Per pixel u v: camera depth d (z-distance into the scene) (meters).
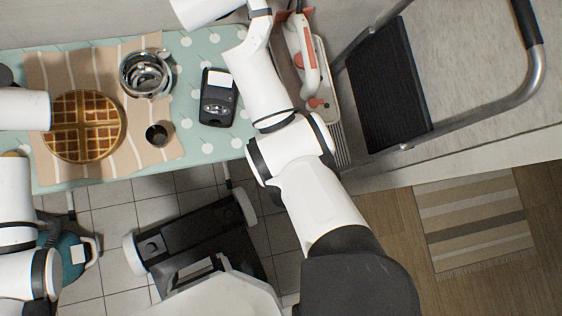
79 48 0.820
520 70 0.675
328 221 0.402
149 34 0.850
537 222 1.937
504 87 0.716
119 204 1.615
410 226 1.818
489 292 1.828
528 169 1.981
